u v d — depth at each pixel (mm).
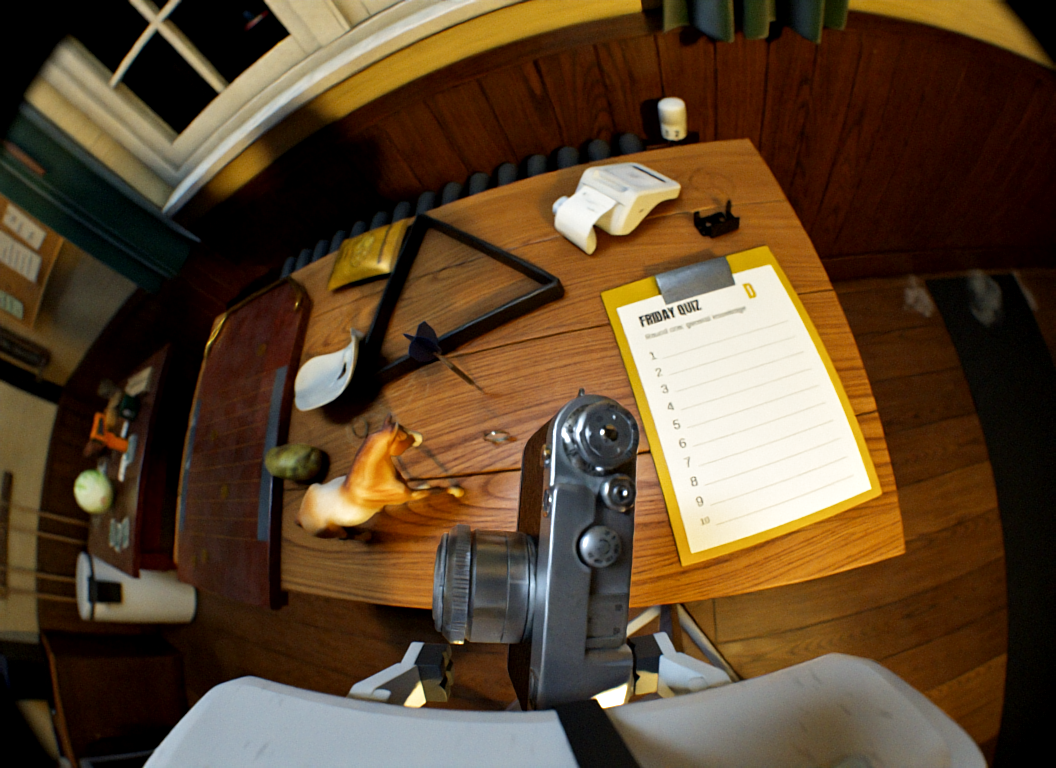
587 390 433
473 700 1013
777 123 596
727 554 340
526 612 129
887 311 1011
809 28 314
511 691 997
